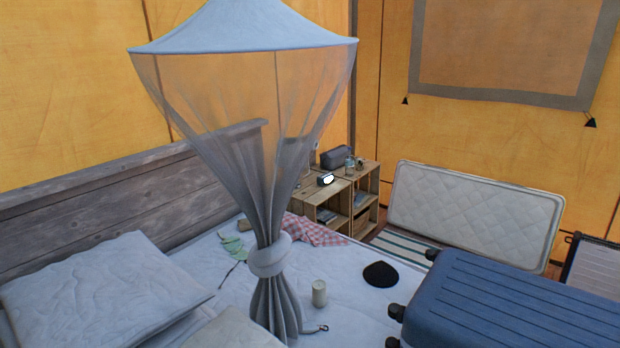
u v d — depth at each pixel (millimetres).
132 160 1490
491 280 1135
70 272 1197
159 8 1577
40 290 1126
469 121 2414
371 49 2718
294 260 1664
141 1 1511
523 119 2196
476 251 2469
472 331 957
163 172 1671
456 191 2537
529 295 1070
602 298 1051
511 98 2188
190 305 1120
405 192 2787
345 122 3021
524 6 1985
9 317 1079
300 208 2157
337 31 2633
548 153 2169
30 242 1309
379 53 2685
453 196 2552
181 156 1727
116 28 1460
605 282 1935
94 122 1475
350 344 1216
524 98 2147
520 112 2194
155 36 1593
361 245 1754
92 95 1446
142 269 1203
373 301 1403
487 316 999
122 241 1392
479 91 2292
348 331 1269
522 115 2193
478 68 2246
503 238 2357
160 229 1730
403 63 2586
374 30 2649
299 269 1602
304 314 1351
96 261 1254
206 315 1222
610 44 1802
